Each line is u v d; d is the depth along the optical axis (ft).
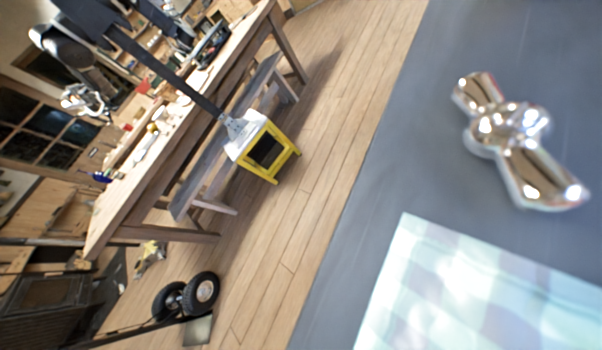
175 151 3.434
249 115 3.791
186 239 3.997
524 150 0.192
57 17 1.723
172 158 3.423
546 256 0.186
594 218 0.181
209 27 11.158
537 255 0.190
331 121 4.477
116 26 1.969
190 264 4.957
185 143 3.537
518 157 0.193
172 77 2.484
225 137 4.129
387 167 0.323
